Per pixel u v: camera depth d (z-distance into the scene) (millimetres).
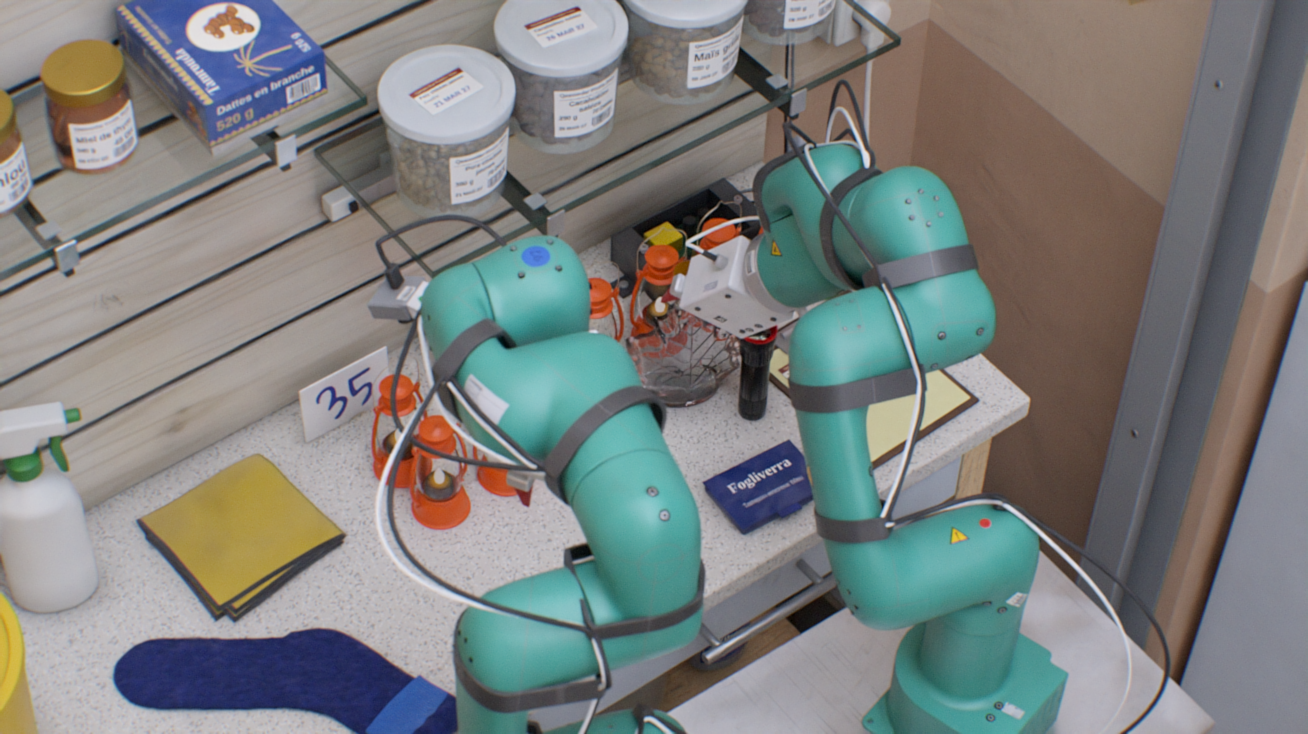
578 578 1741
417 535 2393
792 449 2461
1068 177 2745
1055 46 2656
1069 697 2266
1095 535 2830
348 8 2202
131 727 2233
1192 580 2929
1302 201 2460
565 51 2211
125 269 2227
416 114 2151
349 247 2407
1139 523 2909
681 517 1685
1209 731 2252
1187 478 2799
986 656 2119
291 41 1974
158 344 2318
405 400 2366
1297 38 2326
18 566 2260
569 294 1815
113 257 2207
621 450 1705
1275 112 2400
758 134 2720
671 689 3103
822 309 1985
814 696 2261
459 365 1764
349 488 2430
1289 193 2446
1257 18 2221
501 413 1742
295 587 2347
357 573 2360
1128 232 2699
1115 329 2801
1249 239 2522
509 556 2379
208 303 2327
